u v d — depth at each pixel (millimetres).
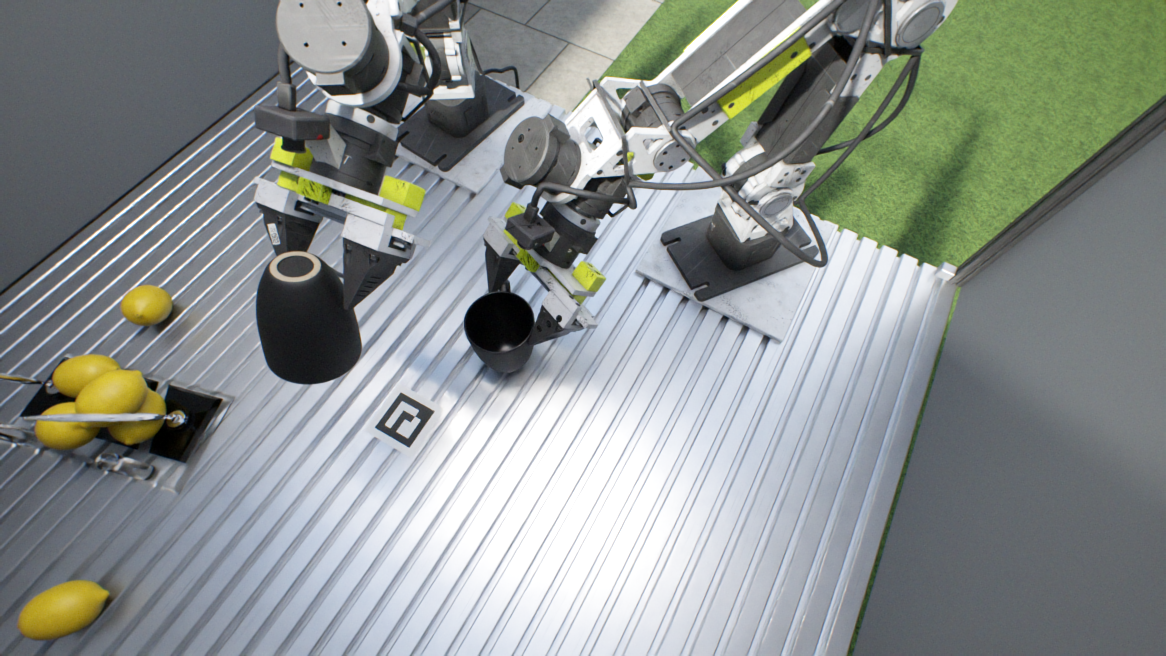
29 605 534
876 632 550
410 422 677
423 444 665
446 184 854
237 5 851
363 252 423
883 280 787
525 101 930
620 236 814
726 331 744
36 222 750
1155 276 431
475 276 783
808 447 673
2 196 704
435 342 728
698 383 709
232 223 816
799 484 652
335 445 663
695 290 763
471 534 619
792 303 757
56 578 591
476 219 837
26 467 650
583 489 644
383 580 596
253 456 655
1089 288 502
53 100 704
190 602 583
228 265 778
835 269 794
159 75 800
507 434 673
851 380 727
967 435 573
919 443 665
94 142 766
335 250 793
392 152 444
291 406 697
